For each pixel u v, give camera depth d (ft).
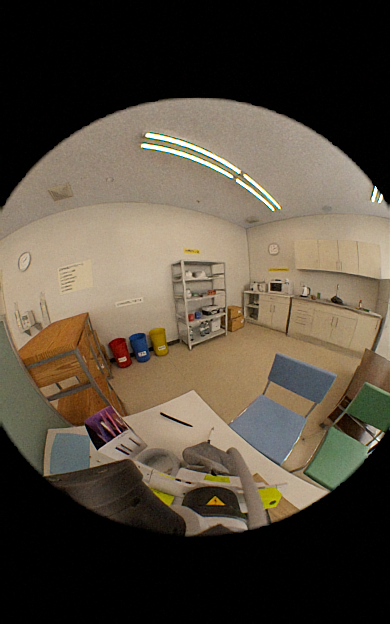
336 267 3.646
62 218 2.385
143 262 5.575
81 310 4.336
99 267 4.428
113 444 0.475
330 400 1.955
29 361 0.606
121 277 5.163
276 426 1.311
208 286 8.122
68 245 3.162
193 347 7.060
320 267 4.543
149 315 6.405
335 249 3.325
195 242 6.845
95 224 3.619
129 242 4.895
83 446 0.471
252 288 9.281
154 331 6.618
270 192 3.499
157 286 6.297
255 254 9.241
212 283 8.137
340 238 3.098
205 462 0.382
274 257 7.874
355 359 2.777
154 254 5.767
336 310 3.855
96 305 4.747
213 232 7.347
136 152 1.219
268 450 0.937
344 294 4.011
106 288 4.870
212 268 7.828
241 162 1.973
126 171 1.991
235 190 3.955
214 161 2.039
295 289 7.158
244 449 0.679
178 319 7.142
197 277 6.575
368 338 2.110
